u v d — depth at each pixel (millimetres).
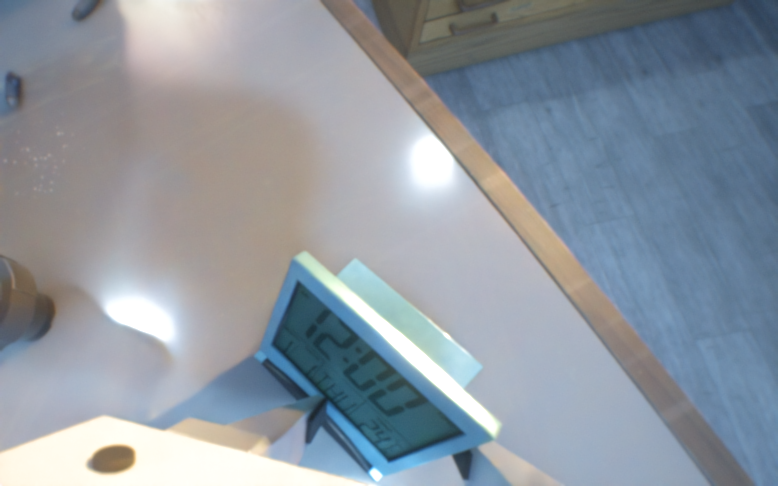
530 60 1130
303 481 50
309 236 185
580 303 157
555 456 146
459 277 168
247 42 220
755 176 945
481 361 159
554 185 1029
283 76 210
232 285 186
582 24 1070
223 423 171
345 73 204
